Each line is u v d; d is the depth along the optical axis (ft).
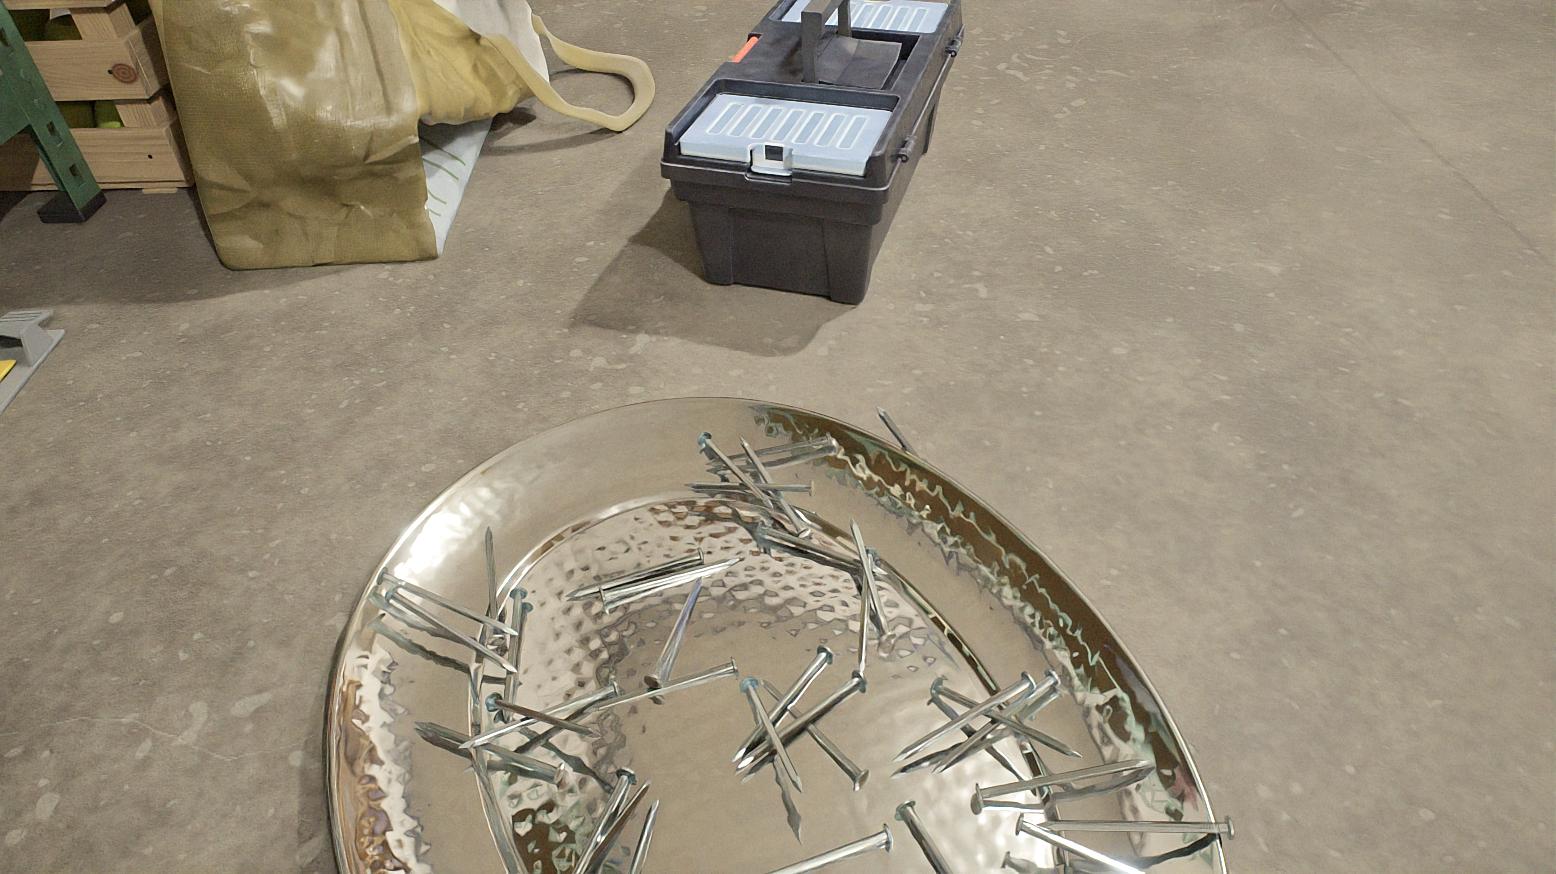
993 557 1.742
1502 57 3.424
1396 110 3.135
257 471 2.040
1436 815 1.430
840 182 2.144
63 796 1.512
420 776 1.487
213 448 2.096
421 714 1.569
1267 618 1.697
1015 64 3.480
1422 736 1.524
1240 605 1.719
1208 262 2.517
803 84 2.358
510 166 3.012
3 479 2.043
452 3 3.110
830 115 2.290
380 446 2.086
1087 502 1.911
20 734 1.594
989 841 1.414
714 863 1.394
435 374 2.263
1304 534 1.835
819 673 1.620
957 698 1.555
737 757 1.490
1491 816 1.427
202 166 2.410
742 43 3.693
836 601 1.736
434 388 2.225
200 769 1.540
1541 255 2.502
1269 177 2.835
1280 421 2.067
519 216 2.785
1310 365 2.201
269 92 2.300
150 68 2.762
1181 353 2.245
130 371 2.304
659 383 2.216
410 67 2.493
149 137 2.830
